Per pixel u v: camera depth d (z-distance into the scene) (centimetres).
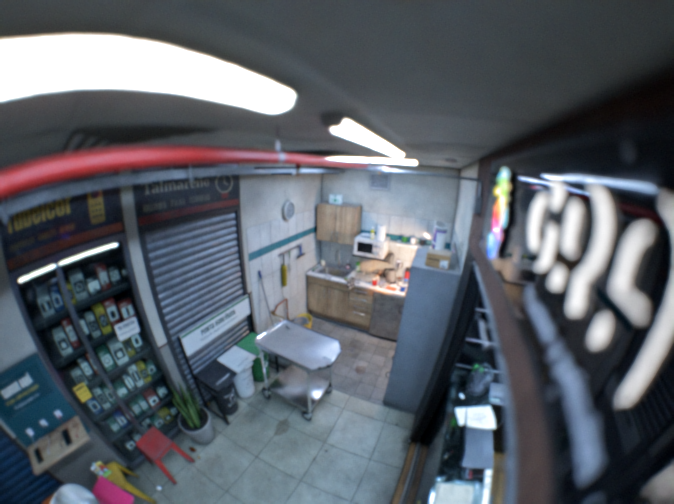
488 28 15.6
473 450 104.6
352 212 362.1
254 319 292.9
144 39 15.3
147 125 59.4
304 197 358.9
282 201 310.6
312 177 369.9
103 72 14.1
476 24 15.6
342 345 355.5
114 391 124.2
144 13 11.1
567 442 13.2
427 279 191.5
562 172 30.1
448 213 329.0
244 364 234.0
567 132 30.4
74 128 35.7
